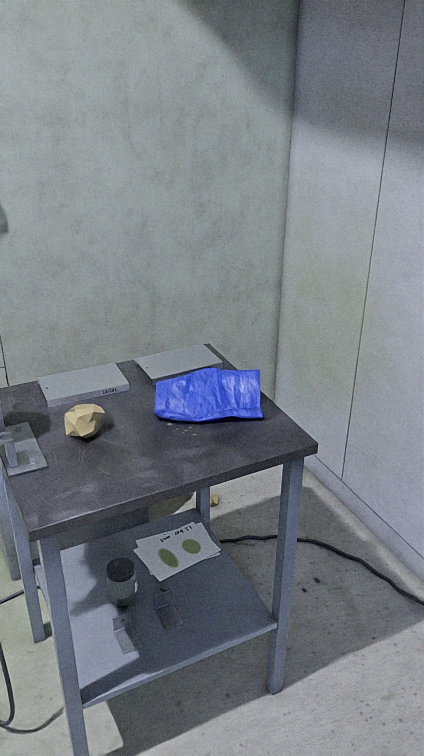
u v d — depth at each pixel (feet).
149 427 4.853
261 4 6.886
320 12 6.797
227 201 7.736
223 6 6.721
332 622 6.801
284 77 7.366
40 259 7.034
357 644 6.570
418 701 6.038
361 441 7.783
